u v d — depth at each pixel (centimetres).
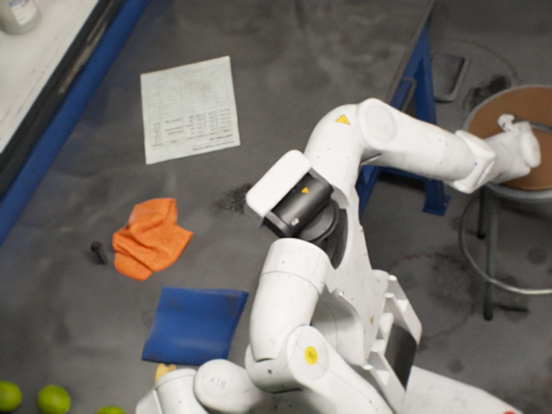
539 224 338.5
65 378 231.1
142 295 239.3
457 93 369.3
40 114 260.3
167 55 279.4
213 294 235.2
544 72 371.6
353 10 276.4
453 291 330.6
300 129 257.8
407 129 204.3
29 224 256.3
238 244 242.3
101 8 274.7
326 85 264.0
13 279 248.1
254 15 281.8
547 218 339.2
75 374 231.2
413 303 330.7
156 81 274.8
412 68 283.8
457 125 365.7
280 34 276.4
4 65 216.8
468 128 286.1
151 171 258.7
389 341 219.7
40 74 213.0
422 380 273.9
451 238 341.2
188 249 244.0
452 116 368.2
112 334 235.1
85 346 234.6
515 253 334.2
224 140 260.0
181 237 245.2
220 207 249.0
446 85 375.6
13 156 254.2
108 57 278.5
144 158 261.4
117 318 237.1
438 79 377.7
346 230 195.9
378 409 183.1
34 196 260.8
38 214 257.5
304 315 179.7
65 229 253.5
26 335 238.9
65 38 218.2
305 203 185.1
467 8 394.5
